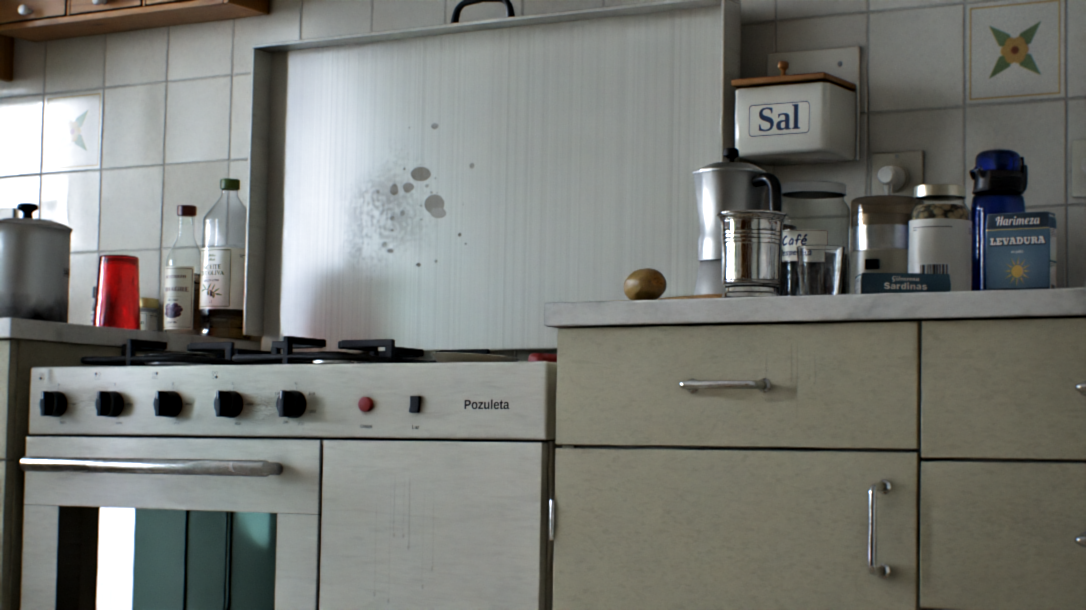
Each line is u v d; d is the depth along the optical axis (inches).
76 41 161.93
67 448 127.91
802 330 103.56
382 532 115.84
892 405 100.93
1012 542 97.48
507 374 112.78
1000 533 97.80
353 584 116.57
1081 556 95.82
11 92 165.03
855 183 128.66
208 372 123.10
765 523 103.83
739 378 105.09
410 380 115.90
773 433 103.95
